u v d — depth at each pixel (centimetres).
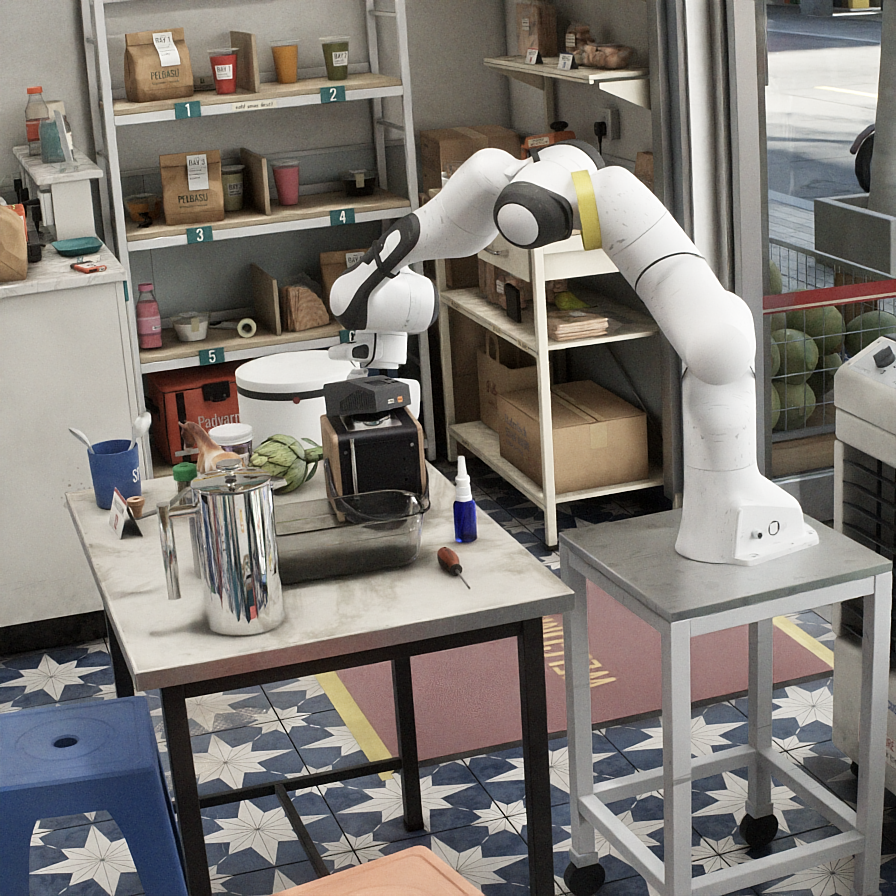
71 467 401.3
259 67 520.6
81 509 279.7
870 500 311.8
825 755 336.8
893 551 295.6
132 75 487.2
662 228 246.9
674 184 437.2
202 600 238.4
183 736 224.2
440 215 263.2
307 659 222.9
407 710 313.2
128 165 516.3
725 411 253.7
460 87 542.3
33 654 411.0
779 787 326.0
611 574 258.6
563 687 374.8
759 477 259.2
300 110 528.3
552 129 511.9
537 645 237.1
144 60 484.8
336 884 219.9
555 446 455.2
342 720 367.4
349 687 382.0
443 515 265.7
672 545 266.6
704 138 429.3
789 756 337.7
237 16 514.1
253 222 496.0
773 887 292.2
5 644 410.8
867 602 256.6
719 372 243.5
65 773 253.3
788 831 310.0
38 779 251.8
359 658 229.7
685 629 243.3
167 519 222.3
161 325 530.3
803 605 250.0
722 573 254.2
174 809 304.8
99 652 410.0
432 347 546.6
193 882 230.6
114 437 402.6
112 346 396.6
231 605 223.9
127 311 395.9
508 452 487.4
